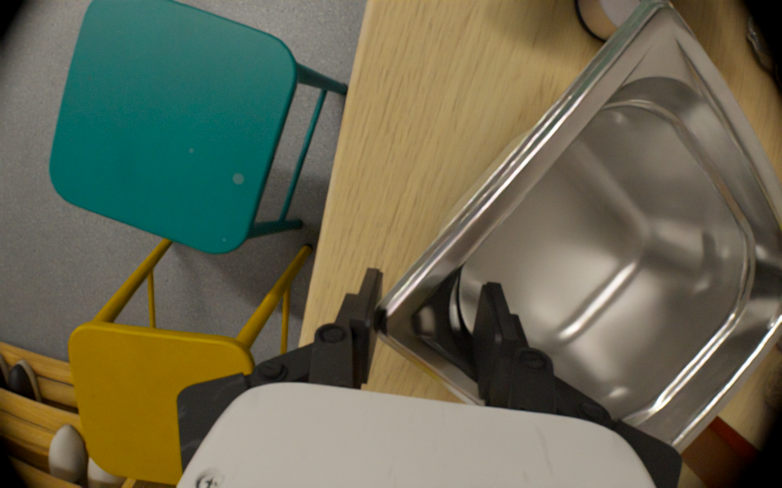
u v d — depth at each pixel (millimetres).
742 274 170
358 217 224
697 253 197
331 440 74
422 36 203
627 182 212
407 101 210
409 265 234
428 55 205
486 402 131
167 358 541
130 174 474
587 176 228
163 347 536
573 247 239
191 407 97
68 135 453
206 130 469
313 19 855
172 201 487
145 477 592
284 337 853
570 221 235
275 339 1043
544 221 233
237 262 981
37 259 932
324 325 123
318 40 868
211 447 72
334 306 237
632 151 184
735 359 162
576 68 213
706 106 127
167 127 464
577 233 237
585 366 224
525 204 230
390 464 69
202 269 978
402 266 234
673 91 130
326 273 231
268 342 1043
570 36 208
